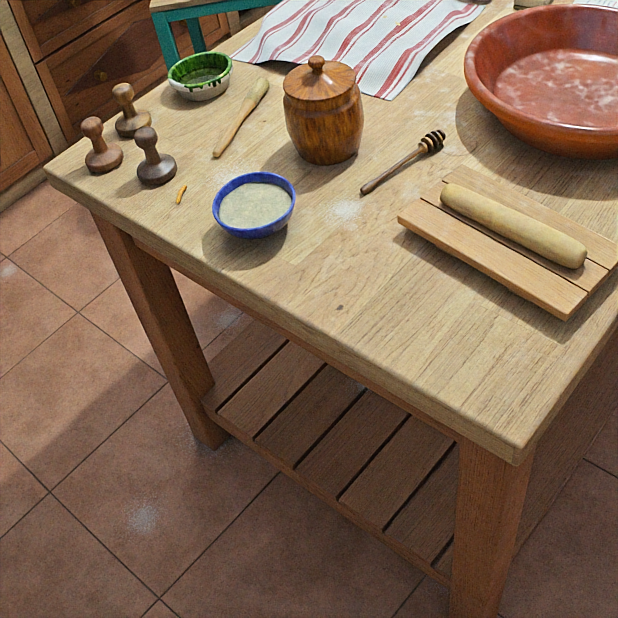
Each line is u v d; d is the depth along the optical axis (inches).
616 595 54.74
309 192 40.36
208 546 62.90
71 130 99.83
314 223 38.68
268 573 60.49
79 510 66.79
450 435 36.82
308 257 37.11
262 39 50.63
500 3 51.35
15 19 86.26
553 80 43.37
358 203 39.22
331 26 48.80
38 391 76.76
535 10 44.10
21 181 98.49
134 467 69.10
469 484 36.91
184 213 40.72
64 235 92.89
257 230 36.47
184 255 39.08
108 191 43.07
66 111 98.19
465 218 35.68
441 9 49.72
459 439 36.45
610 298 32.70
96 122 42.60
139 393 74.77
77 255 89.99
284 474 66.47
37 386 77.23
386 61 46.07
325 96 38.21
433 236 35.24
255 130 44.89
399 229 37.50
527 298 32.48
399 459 57.04
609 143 36.62
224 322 79.44
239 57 50.89
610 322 31.94
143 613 59.55
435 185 37.54
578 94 42.15
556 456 55.11
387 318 33.85
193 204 41.11
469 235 34.89
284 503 64.57
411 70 46.07
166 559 62.53
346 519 62.74
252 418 61.49
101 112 102.34
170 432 71.16
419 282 34.99
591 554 57.29
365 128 43.46
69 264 89.14
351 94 39.09
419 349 32.45
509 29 43.96
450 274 35.04
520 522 52.14
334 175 41.01
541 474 54.34
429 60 47.44
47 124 96.35
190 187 42.15
